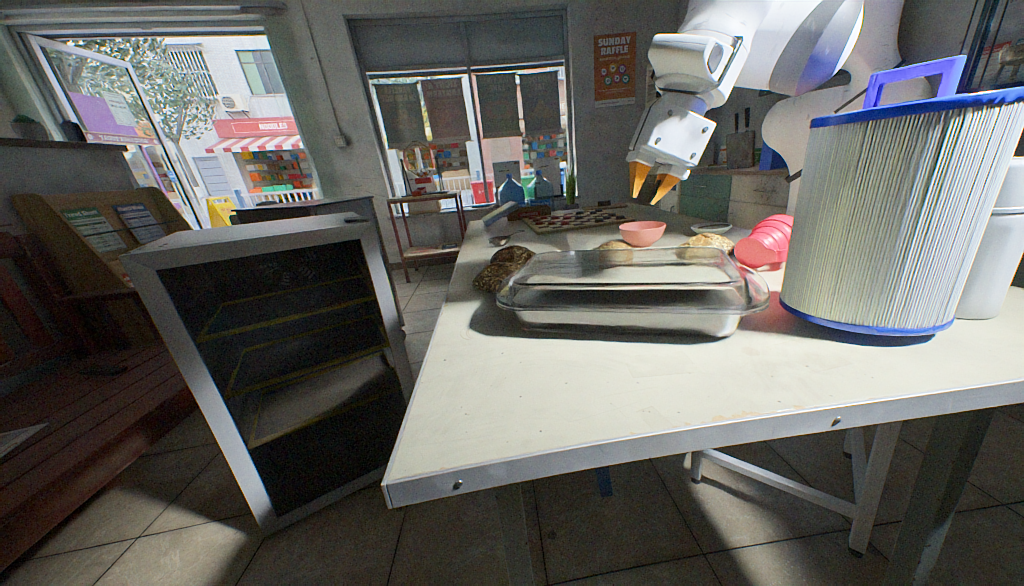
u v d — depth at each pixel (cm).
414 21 333.1
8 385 137.1
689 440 31.8
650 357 42.4
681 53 37.7
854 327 41.0
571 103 370.0
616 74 358.8
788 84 46.1
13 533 81.3
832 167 39.1
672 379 38.1
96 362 148.2
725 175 241.5
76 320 151.9
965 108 32.3
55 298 146.8
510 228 138.8
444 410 36.7
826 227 40.6
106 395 122.3
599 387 37.8
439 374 43.3
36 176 154.1
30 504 83.9
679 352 42.9
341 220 110.1
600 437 31.2
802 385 35.6
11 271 142.2
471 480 30.0
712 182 255.7
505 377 41.3
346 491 116.8
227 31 332.9
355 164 354.8
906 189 35.4
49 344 144.4
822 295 42.4
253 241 88.2
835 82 210.3
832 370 37.5
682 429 31.3
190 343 87.1
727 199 242.3
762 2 39.8
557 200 391.8
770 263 69.9
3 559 79.4
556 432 32.2
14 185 146.9
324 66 326.5
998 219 40.5
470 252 105.3
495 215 147.2
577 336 49.1
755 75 47.5
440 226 385.0
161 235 190.3
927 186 34.8
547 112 374.7
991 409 49.0
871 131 35.7
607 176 391.4
